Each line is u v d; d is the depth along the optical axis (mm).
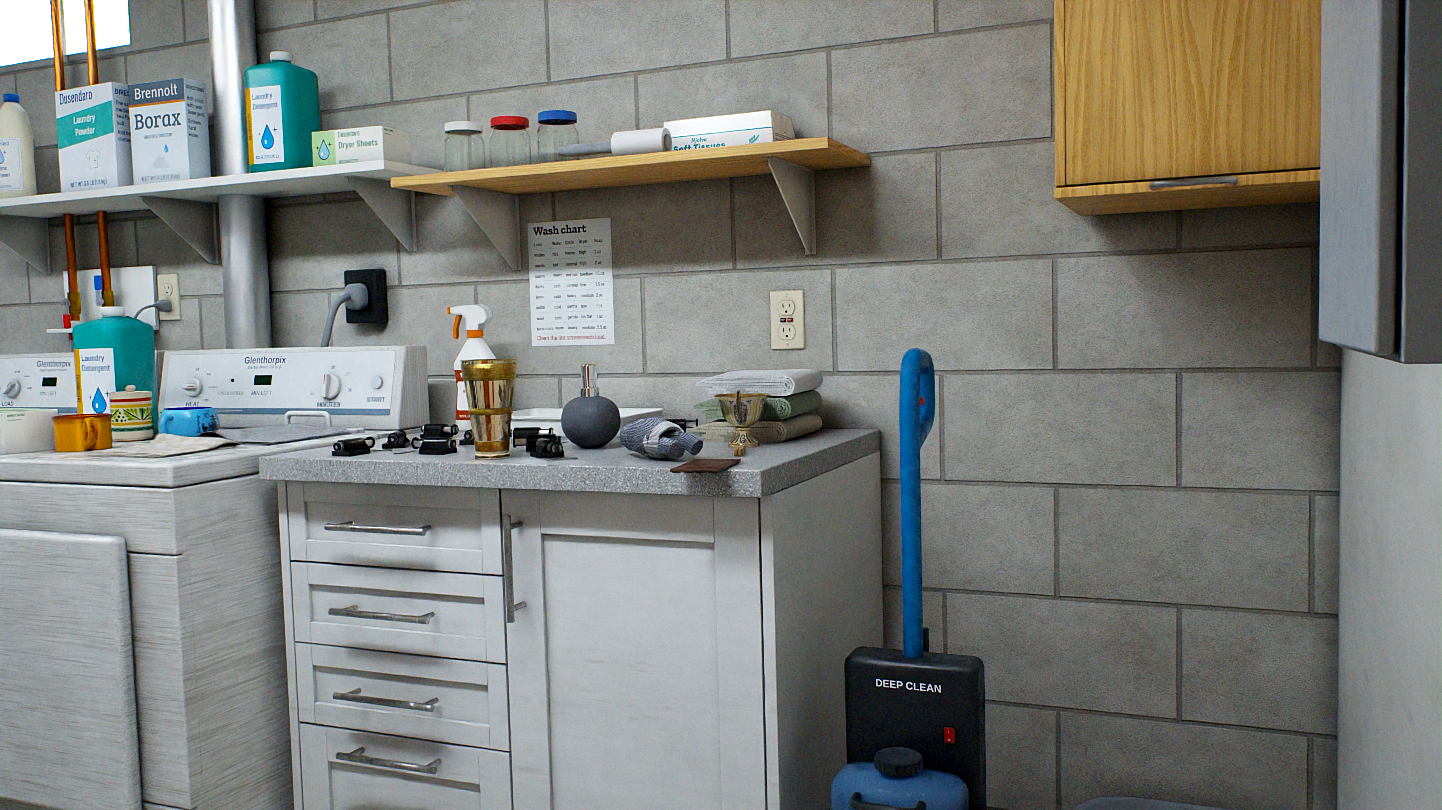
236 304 2642
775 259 2225
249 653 1994
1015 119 2029
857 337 2171
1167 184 1555
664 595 1725
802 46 2173
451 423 2554
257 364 2528
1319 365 1868
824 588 1858
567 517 1774
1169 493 1973
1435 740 1061
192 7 2765
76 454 2039
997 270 2060
